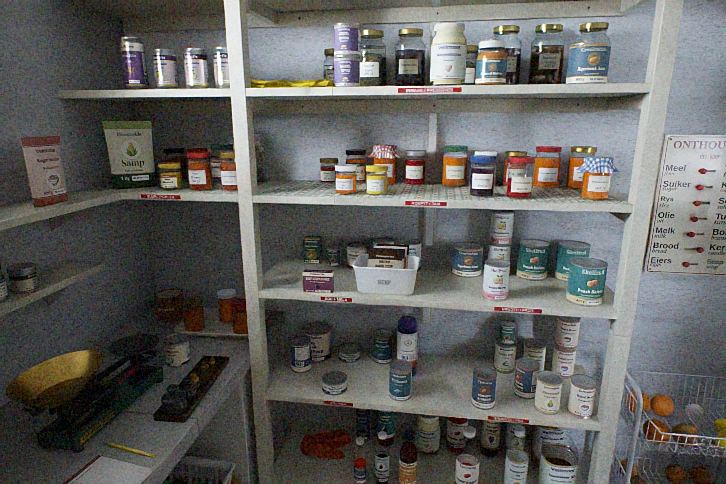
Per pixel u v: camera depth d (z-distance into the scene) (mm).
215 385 1351
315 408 1964
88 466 1028
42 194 1218
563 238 1625
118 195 1438
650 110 1158
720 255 1539
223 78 1360
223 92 1320
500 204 1277
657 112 1157
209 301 1914
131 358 1332
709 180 1488
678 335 1647
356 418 1853
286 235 1787
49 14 1367
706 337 1634
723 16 1388
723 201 1497
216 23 1605
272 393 1557
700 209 1513
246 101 1318
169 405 1191
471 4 1466
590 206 1241
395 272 1397
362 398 1528
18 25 1269
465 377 1649
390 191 1446
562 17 1440
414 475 1600
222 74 1357
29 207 1211
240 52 1281
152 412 1228
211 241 1844
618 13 1410
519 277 1575
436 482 1656
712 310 1607
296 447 1833
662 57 1125
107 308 1657
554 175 1467
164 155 1783
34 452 1083
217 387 1341
